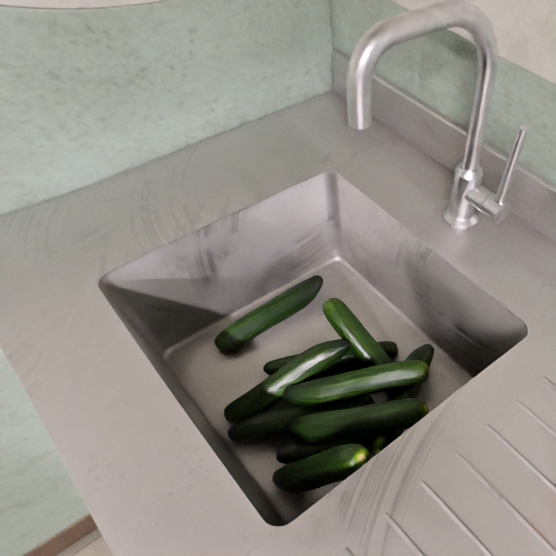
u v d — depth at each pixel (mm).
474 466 461
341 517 427
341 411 572
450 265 613
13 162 593
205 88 684
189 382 685
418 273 679
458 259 616
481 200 595
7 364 762
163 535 409
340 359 683
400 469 455
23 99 564
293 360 637
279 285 787
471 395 504
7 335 513
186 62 643
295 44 731
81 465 439
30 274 563
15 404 822
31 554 1127
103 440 454
